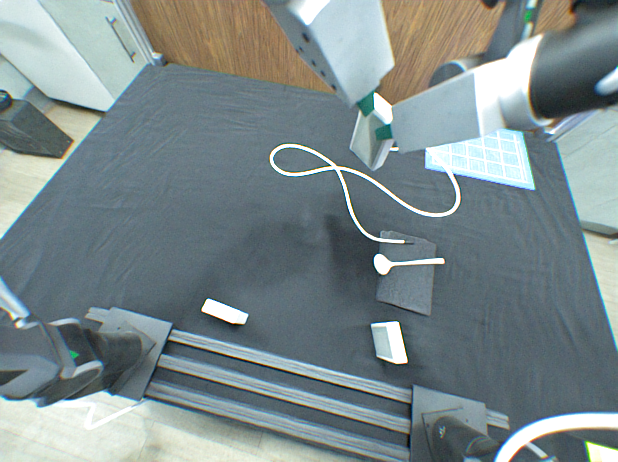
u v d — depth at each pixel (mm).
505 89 166
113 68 1190
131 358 387
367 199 592
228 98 723
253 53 694
